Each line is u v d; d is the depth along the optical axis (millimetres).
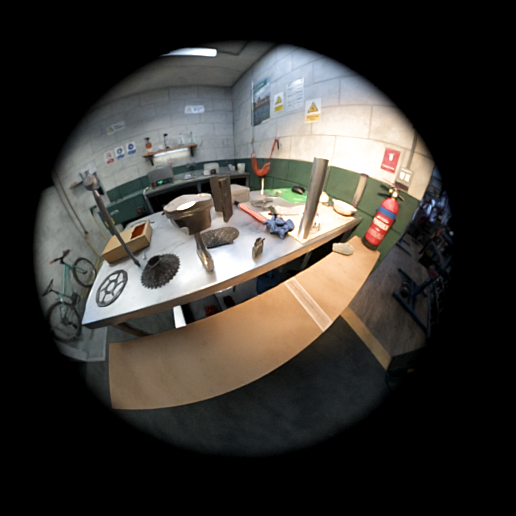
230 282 283
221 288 282
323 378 508
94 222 1215
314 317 291
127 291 228
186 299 249
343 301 314
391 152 243
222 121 1343
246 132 1267
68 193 666
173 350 228
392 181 311
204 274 280
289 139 807
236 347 248
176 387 157
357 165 458
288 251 336
